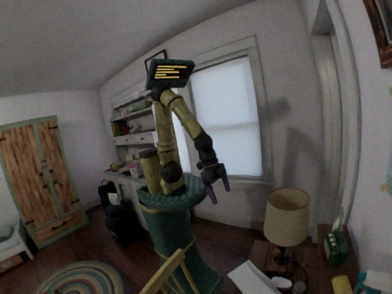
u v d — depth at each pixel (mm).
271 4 1082
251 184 1640
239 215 1844
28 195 1539
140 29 1427
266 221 552
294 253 620
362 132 427
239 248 1505
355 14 275
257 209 1686
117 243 1803
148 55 2064
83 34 1175
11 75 1160
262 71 1329
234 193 1814
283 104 1300
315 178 1260
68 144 2588
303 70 1123
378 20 170
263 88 1346
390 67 200
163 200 715
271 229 514
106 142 3313
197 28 1561
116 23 1200
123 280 1213
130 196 1943
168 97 627
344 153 960
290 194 595
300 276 484
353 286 234
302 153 1294
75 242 1774
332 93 948
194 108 1856
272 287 447
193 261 956
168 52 1861
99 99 3171
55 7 687
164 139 712
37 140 1731
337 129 991
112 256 1557
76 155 2718
